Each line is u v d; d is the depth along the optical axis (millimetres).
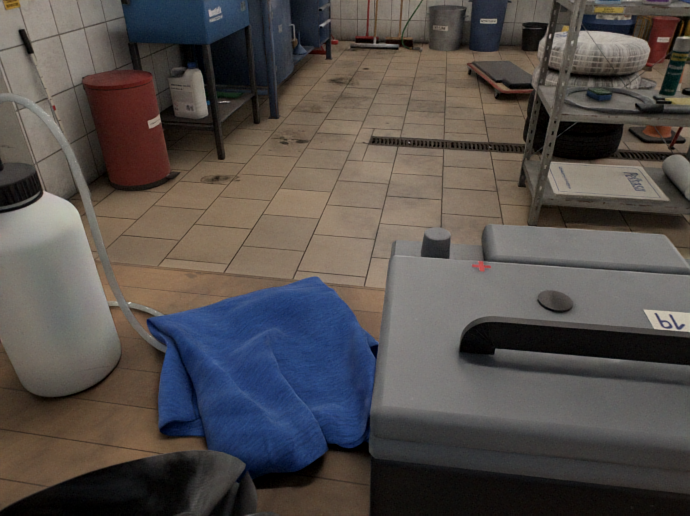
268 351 478
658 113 2094
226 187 2733
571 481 225
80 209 2525
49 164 2467
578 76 2834
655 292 286
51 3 2390
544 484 226
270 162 3023
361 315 569
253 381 460
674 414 214
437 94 4242
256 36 3486
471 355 244
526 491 230
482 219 2426
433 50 5759
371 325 554
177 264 2109
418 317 268
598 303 278
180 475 356
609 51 2695
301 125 3587
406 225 2380
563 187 2363
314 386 474
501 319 234
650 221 2404
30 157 2349
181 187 2735
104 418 450
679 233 2309
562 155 3038
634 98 2278
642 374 233
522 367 237
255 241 2261
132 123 2524
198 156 3106
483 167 2950
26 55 2272
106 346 479
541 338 234
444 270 305
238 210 2510
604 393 224
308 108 3924
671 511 224
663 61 5195
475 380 231
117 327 553
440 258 317
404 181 2792
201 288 612
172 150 3191
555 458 218
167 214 2477
